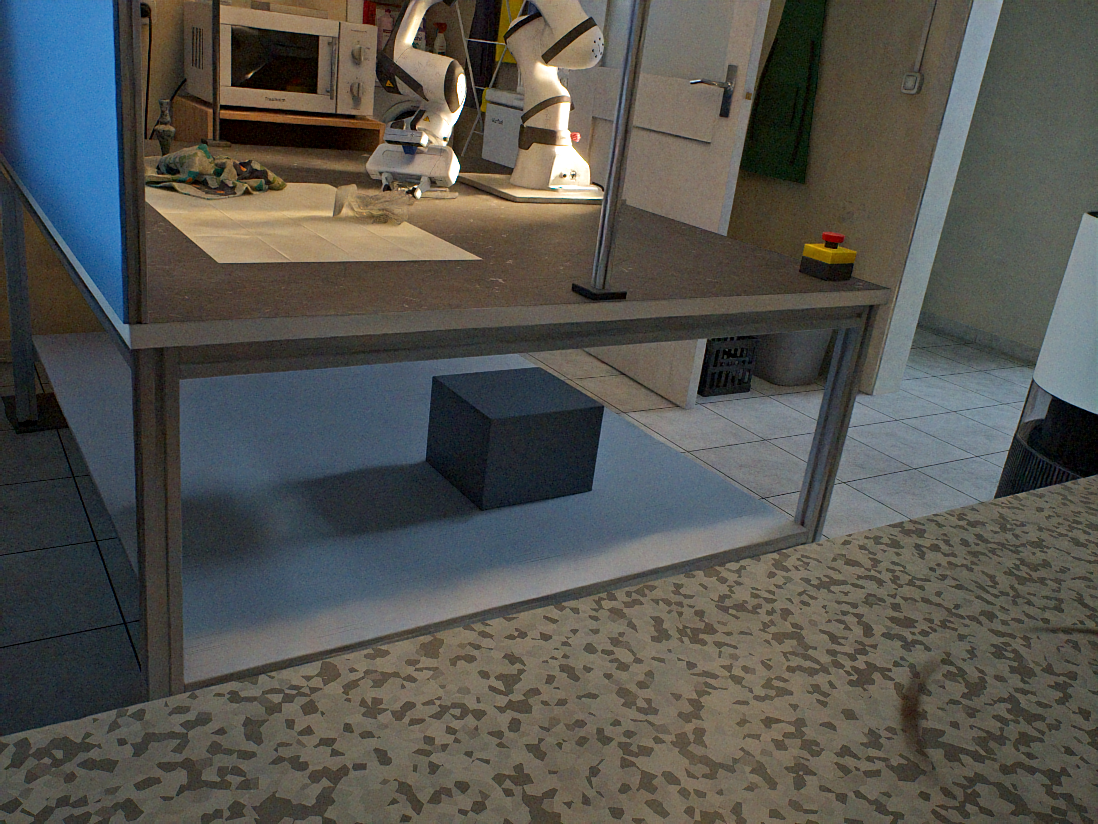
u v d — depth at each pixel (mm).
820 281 1727
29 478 2184
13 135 1725
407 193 1994
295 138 3027
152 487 1119
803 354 3503
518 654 261
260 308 1144
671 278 1593
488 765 220
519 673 253
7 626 1675
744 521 1891
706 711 248
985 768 240
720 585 310
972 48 3174
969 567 343
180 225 1514
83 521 2037
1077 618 318
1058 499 415
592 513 1843
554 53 2186
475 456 1792
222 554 1542
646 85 3185
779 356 3499
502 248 1655
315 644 1350
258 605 1422
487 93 4529
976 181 4486
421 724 230
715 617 291
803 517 1912
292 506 1722
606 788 217
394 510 1755
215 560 1523
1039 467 1061
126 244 1000
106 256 1069
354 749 219
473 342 1305
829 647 283
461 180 2352
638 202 3296
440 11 6153
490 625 273
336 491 1798
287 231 1569
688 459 2156
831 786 227
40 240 2765
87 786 200
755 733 242
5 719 1464
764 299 1565
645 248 1821
